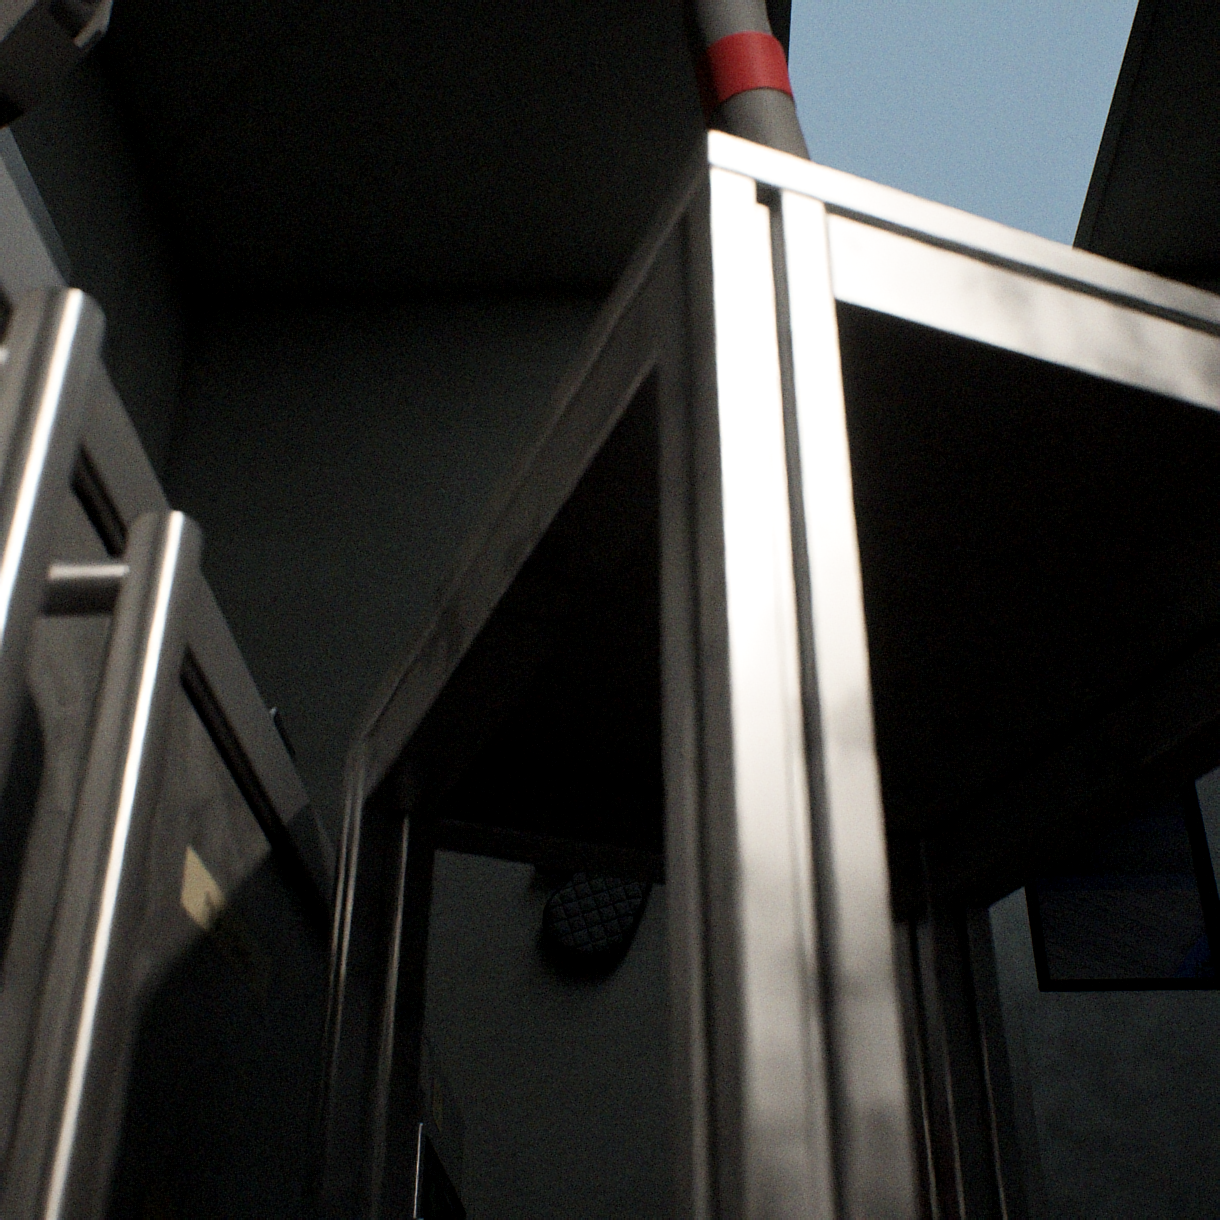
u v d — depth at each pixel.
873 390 0.514
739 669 0.392
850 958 0.363
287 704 2.650
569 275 3.072
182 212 2.938
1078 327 0.517
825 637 0.408
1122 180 2.864
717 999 0.359
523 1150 2.251
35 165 2.353
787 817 0.376
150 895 0.621
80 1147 0.388
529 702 0.768
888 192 0.511
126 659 0.455
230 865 0.731
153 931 0.623
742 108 0.835
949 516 0.638
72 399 0.390
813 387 0.452
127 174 2.752
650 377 0.509
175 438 2.960
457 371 3.012
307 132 2.778
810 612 0.411
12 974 0.492
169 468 2.924
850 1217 0.334
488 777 0.814
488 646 0.650
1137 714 0.747
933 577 0.675
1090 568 0.669
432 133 2.779
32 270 0.500
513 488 0.624
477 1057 2.324
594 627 0.710
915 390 0.514
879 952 0.367
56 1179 0.381
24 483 0.371
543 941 2.412
